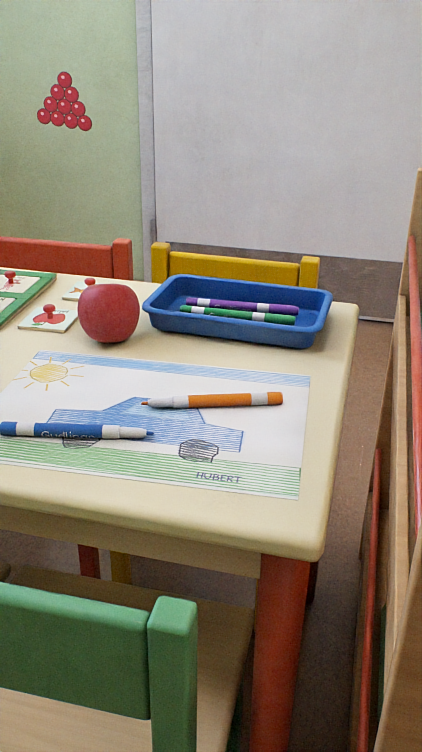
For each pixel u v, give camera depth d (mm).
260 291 861
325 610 1075
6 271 905
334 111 1849
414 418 494
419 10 1695
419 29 1714
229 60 1857
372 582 810
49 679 444
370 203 1935
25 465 559
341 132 1869
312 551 485
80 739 582
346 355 752
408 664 391
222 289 874
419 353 586
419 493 414
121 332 747
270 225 2035
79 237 2241
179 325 785
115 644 413
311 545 484
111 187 2135
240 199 2022
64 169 2147
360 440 1509
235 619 700
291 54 1812
